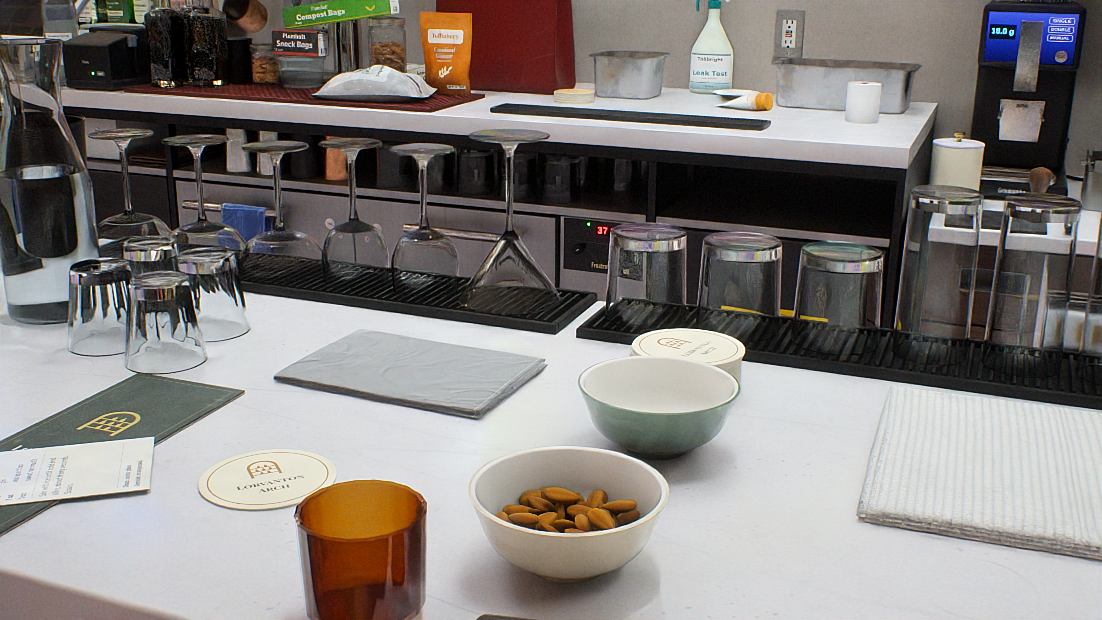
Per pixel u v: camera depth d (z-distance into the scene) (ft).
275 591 2.200
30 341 3.547
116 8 10.811
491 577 2.256
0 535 2.386
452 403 3.037
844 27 9.222
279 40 9.355
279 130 8.812
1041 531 2.376
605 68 9.146
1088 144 8.792
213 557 2.318
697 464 2.754
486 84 9.530
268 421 2.976
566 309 3.856
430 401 3.050
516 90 9.450
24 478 2.616
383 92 8.544
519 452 2.411
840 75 8.529
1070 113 8.065
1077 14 7.607
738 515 2.510
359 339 3.516
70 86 9.472
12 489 2.563
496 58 9.432
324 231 8.987
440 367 3.293
